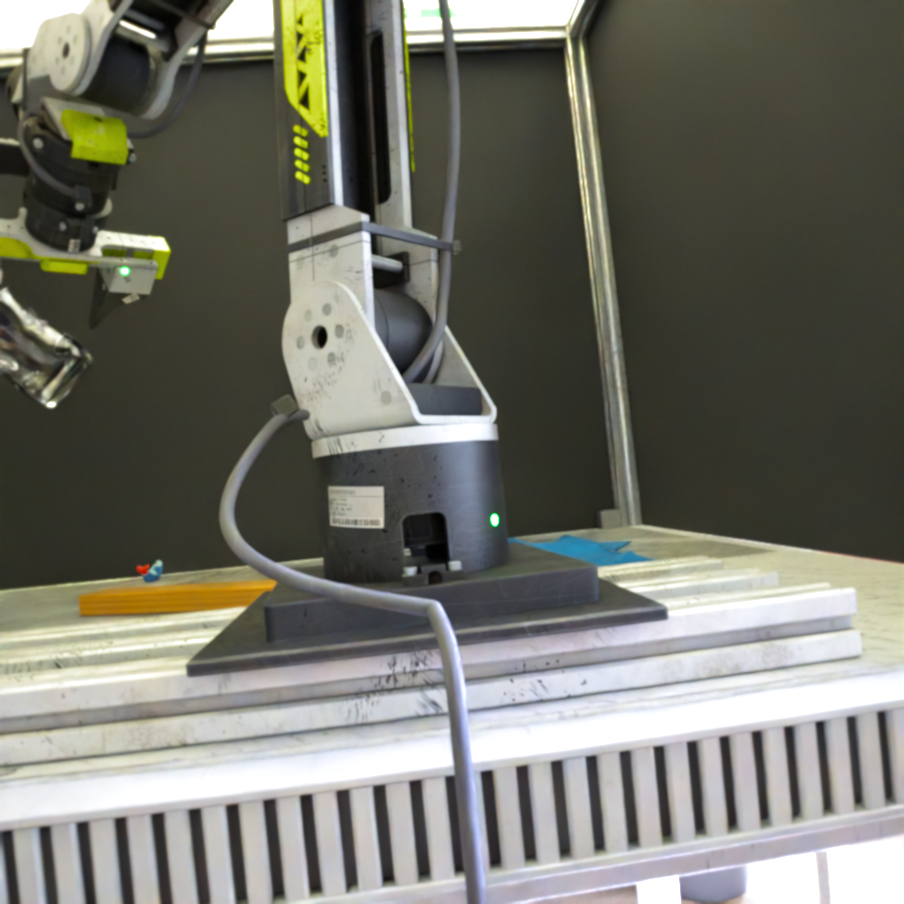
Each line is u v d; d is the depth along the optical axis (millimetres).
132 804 243
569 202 1108
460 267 1088
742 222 706
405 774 251
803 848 305
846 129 541
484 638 284
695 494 875
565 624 287
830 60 550
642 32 891
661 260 907
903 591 437
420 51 1089
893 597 424
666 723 271
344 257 360
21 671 341
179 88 1061
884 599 422
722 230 747
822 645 312
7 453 1015
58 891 240
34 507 1015
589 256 1096
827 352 593
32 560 1012
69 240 599
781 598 312
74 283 1034
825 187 574
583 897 1530
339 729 292
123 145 559
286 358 380
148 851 243
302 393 374
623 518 1063
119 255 656
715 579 376
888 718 271
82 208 584
